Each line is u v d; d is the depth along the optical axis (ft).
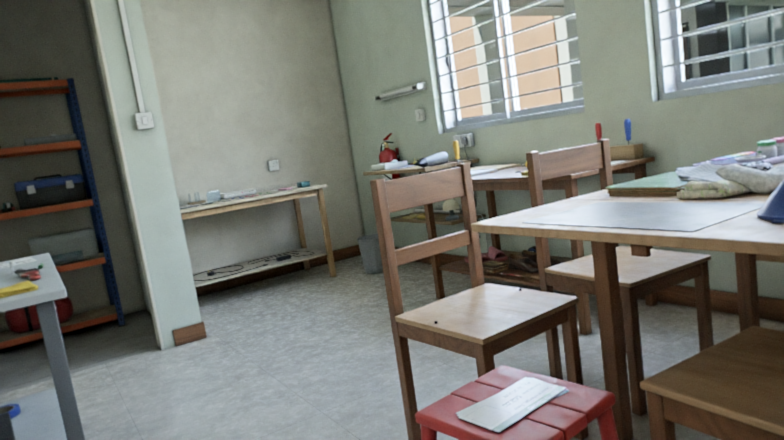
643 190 5.083
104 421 8.096
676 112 8.883
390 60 14.990
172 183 11.012
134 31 10.560
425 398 7.370
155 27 14.537
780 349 3.958
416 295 12.310
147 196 10.786
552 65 10.902
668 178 5.404
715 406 3.359
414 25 13.875
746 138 8.110
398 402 7.367
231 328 11.830
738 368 3.772
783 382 3.510
